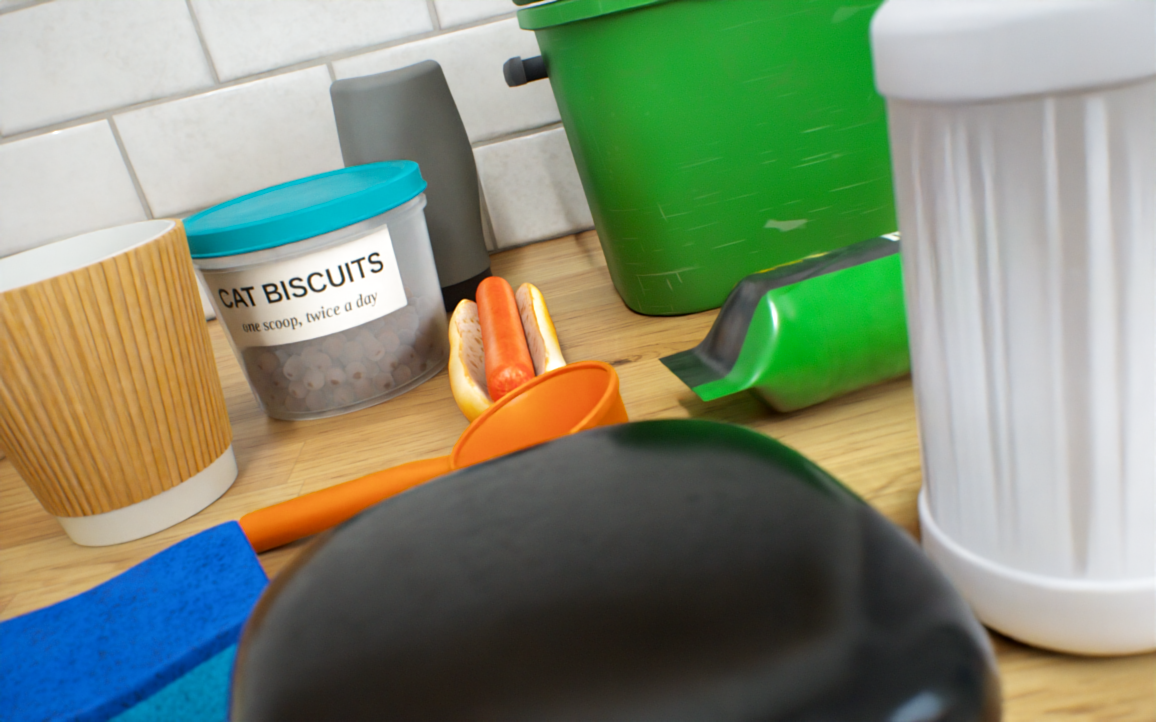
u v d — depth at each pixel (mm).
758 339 318
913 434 310
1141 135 155
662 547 165
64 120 618
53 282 318
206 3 598
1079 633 195
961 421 196
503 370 345
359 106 510
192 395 367
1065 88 154
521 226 665
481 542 180
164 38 604
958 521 208
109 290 330
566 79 427
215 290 427
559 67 428
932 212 182
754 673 133
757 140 427
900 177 191
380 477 315
